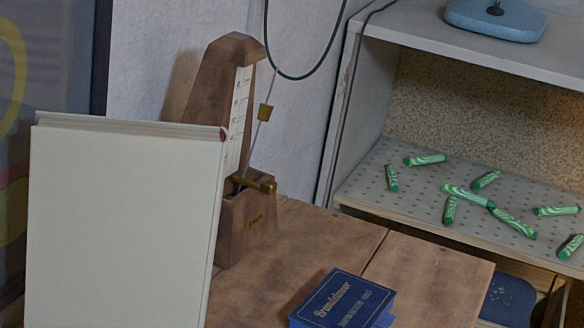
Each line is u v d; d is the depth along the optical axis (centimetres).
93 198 69.2
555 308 205.2
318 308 86.5
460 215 179.9
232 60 88.5
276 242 100.6
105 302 73.4
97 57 80.5
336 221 107.3
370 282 92.3
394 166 196.4
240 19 113.5
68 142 66.9
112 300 73.4
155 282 73.3
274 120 139.0
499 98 199.0
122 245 71.3
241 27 114.6
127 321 74.5
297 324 84.5
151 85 95.0
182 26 98.0
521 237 175.4
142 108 94.6
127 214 70.2
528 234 175.2
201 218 71.3
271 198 99.0
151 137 67.6
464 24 163.1
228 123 91.6
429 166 199.4
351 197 179.4
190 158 68.8
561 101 194.4
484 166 204.3
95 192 69.0
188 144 68.3
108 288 72.9
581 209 189.6
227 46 88.8
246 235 95.1
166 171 69.0
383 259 101.0
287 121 145.7
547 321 207.0
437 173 196.7
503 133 201.5
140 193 69.5
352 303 88.2
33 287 71.9
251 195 94.5
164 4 92.4
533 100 196.5
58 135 66.5
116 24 84.3
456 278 99.7
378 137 208.3
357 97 175.8
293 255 98.7
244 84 92.0
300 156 159.4
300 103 149.8
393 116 209.5
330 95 166.9
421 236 212.8
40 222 69.4
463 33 162.4
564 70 151.3
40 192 68.3
